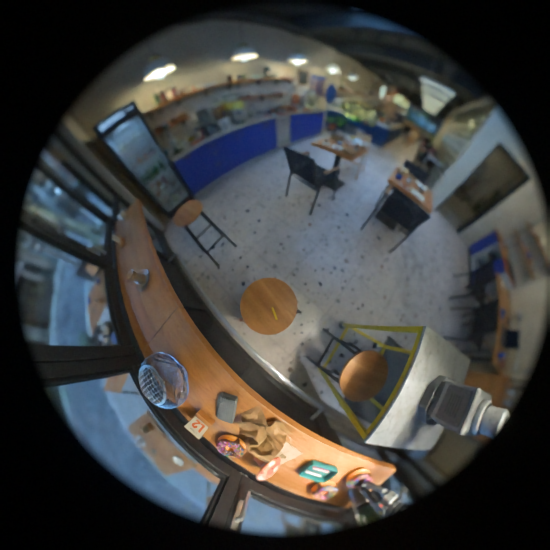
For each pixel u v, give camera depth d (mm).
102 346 197
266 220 1862
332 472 161
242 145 2004
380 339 1255
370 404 963
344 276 1544
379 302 1413
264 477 131
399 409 256
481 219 1126
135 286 450
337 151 1382
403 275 1520
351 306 1415
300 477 163
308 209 1925
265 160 2532
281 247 1698
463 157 835
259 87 1452
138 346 351
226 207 1998
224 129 1617
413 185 1185
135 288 446
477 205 2183
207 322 1172
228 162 2091
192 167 1654
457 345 1035
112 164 813
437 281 1456
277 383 1087
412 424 210
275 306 723
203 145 1507
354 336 1294
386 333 1274
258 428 243
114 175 794
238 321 1388
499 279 648
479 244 1300
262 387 887
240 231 1807
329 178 1568
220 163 1956
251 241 1742
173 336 380
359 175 2320
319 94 2272
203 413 271
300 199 2007
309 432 273
